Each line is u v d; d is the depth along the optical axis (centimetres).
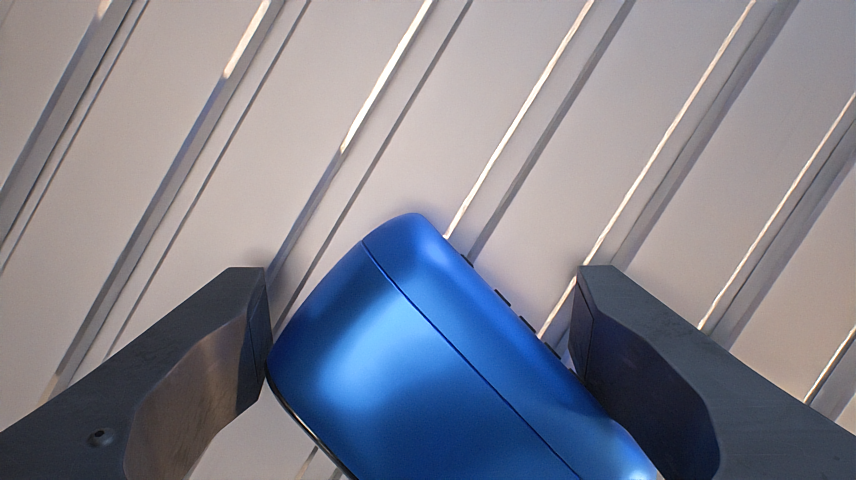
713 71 18.2
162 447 12.4
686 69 17.0
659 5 16.9
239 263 17.7
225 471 18.3
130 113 17.3
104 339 19.2
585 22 18.1
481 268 17.6
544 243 17.5
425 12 17.1
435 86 17.1
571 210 17.4
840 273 17.6
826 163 18.2
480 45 17.0
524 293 17.7
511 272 17.6
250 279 15.4
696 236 17.5
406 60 18.3
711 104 18.3
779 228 18.6
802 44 17.0
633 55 17.0
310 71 17.1
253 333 14.8
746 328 17.7
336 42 17.1
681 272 17.6
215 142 18.5
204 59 17.1
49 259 17.7
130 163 17.4
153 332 13.4
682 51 17.0
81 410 11.3
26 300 17.8
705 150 17.3
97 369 12.3
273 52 18.3
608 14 18.1
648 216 17.9
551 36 17.0
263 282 15.9
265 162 17.4
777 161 17.3
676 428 12.6
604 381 14.7
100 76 18.4
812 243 17.5
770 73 17.0
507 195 17.8
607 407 14.9
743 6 16.9
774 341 17.8
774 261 17.9
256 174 17.4
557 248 17.6
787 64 17.0
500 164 18.5
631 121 17.2
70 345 18.0
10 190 17.7
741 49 18.1
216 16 17.0
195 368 13.2
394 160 17.4
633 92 17.1
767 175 17.3
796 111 17.1
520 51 17.0
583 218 17.5
